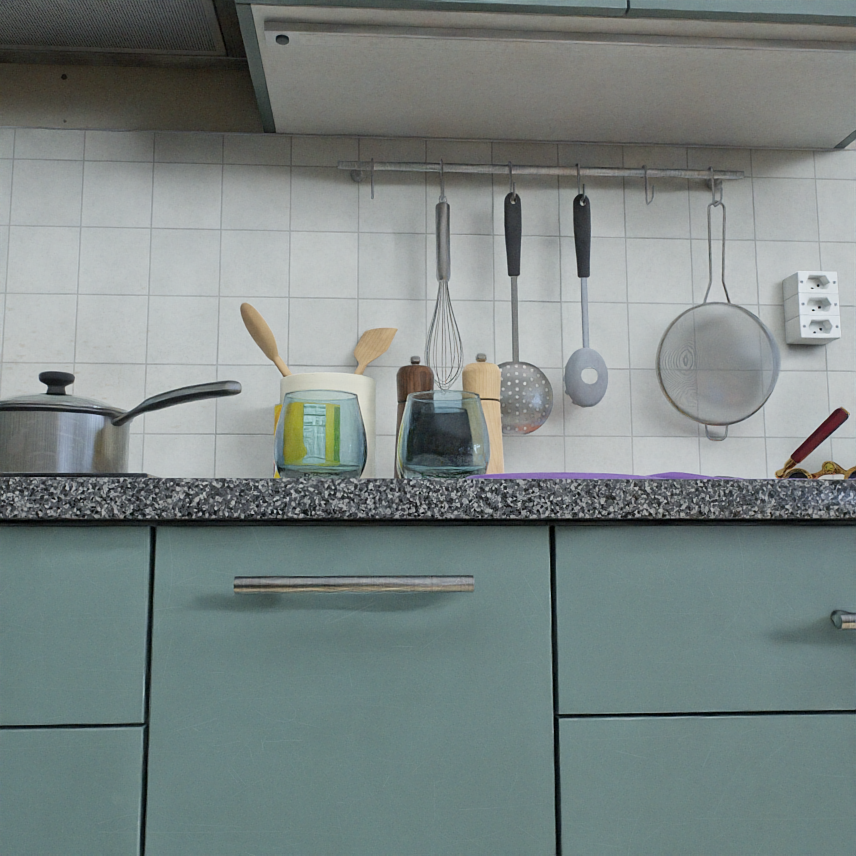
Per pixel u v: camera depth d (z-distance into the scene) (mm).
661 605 677
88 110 1317
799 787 667
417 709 656
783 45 1071
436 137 1336
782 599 684
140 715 643
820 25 1045
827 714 677
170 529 661
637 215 1342
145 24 1217
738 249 1345
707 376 1317
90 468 1001
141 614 652
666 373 1266
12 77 1316
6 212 1280
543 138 1340
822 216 1361
